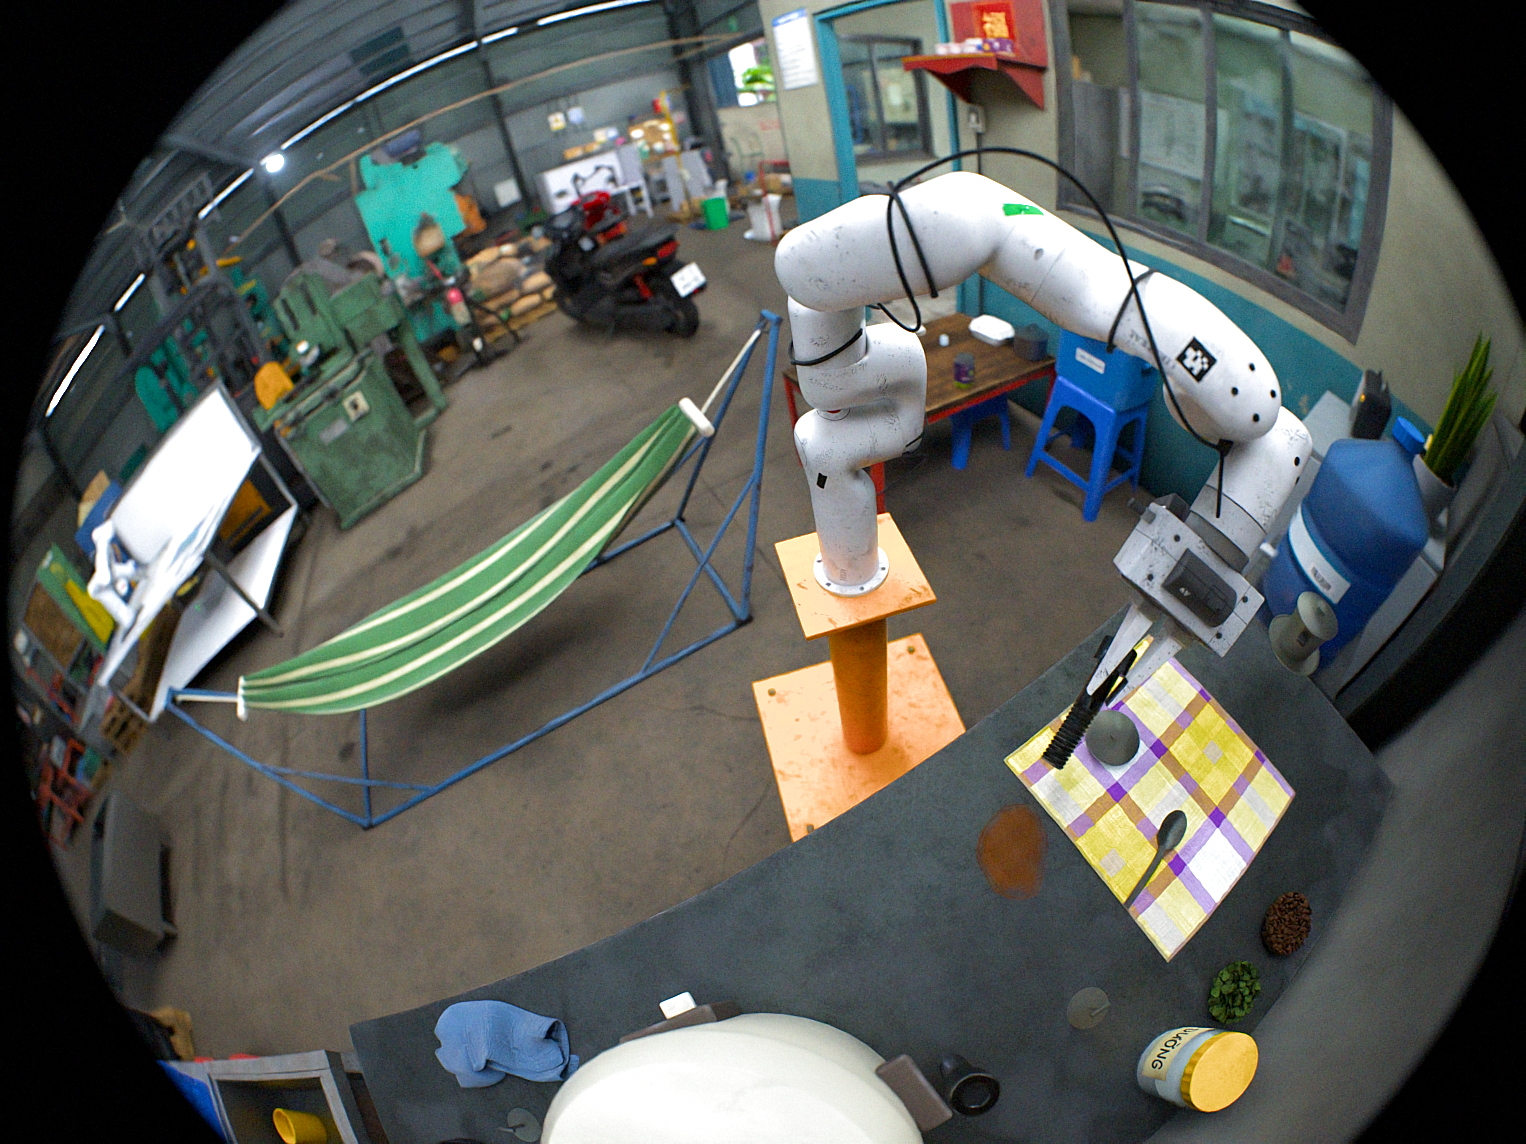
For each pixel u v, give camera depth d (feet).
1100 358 4.682
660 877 4.156
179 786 5.175
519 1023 1.355
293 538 9.564
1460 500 1.730
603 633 5.953
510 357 12.891
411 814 4.727
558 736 5.177
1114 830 1.566
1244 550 1.095
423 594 5.159
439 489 8.892
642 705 5.286
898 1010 1.343
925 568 5.844
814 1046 0.912
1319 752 1.466
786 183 26.839
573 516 5.237
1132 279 0.897
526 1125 1.088
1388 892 0.771
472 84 17.523
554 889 4.142
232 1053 2.133
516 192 24.863
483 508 8.085
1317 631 1.328
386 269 13.892
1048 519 6.033
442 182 12.841
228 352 17.678
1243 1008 0.961
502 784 4.885
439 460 9.711
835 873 1.680
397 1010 3.246
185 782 5.230
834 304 1.357
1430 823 0.750
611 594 6.316
